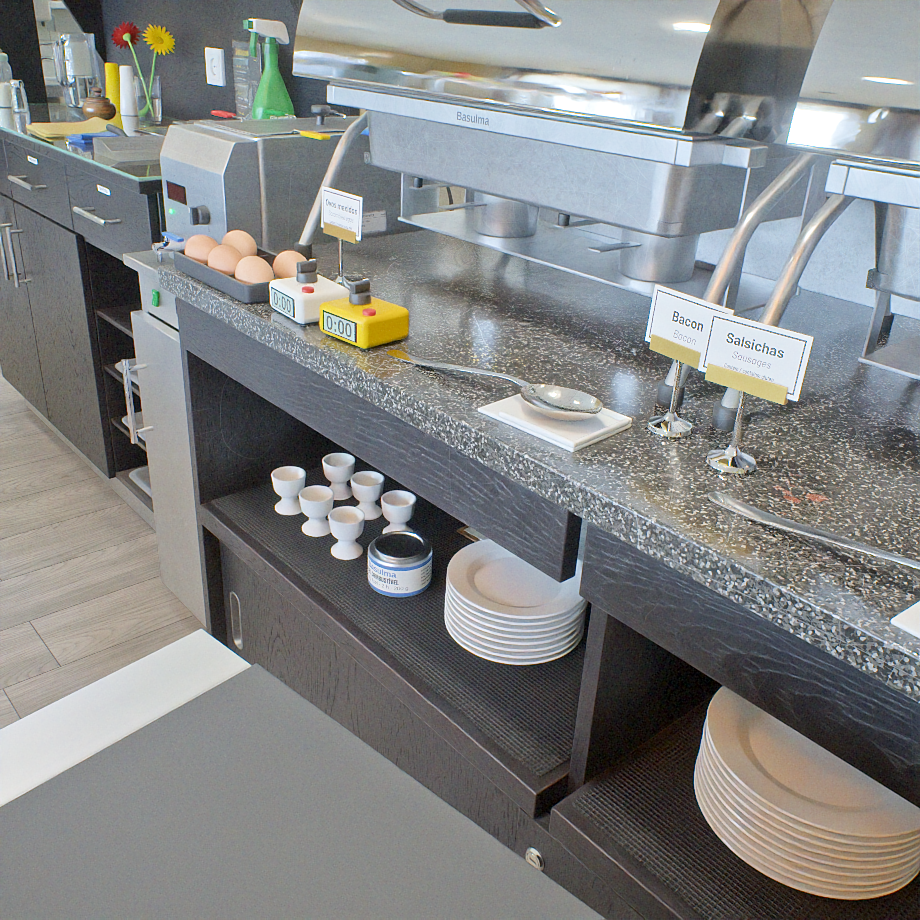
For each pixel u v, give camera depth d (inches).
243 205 54.80
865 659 21.48
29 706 67.72
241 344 43.88
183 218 58.69
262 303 42.11
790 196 38.42
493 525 32.40
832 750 23.80
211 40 88.79
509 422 30.86
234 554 53.71
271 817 17.27
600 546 28.49
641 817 33.76
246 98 81.41
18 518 91.77
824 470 28.90
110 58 107.65
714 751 32.36
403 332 37.87
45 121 93.28
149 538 89.56
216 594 56.52
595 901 33.65
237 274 42.38
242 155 53.60
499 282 47.43
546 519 30.12
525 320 41.69
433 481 34.53
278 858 16.45
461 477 33.11
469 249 53.77
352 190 59.46
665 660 35.99
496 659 40.47
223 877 16.04
